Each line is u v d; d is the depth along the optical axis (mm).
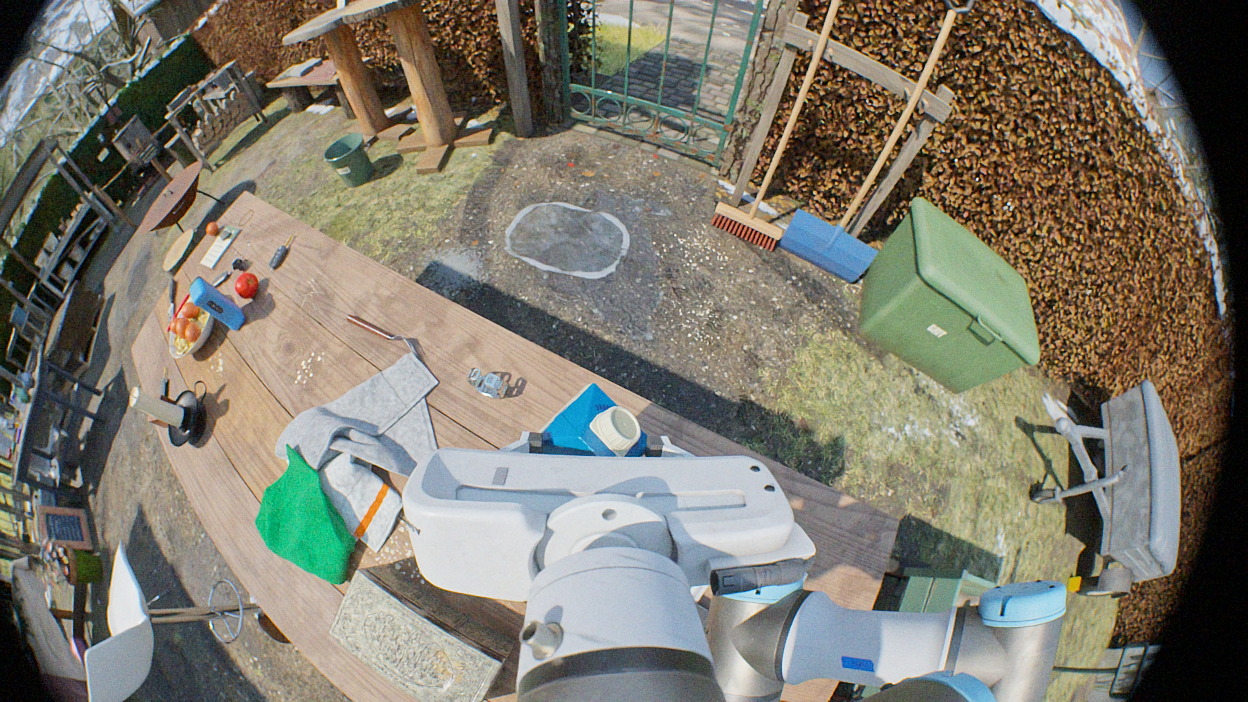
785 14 972
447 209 1779
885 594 958
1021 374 1333
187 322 549
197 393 548
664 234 1683
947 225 1045
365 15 1010
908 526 1069
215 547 991
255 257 712
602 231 1690
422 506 134
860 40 955
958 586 531
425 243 1679
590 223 1713
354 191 1901
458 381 570
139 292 1687
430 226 1729
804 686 347
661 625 83
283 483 473
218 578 927
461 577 139
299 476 471
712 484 177
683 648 77
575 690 64
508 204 1780
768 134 1743
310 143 2254
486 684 311
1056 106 466
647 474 187
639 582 99
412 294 643
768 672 206
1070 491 733
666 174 1882
